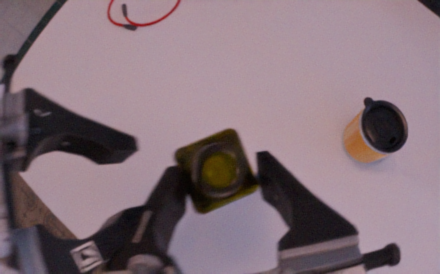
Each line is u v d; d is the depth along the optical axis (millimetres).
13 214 103
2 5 785
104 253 134
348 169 477
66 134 135
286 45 501
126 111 488
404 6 518
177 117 486
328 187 474
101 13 515
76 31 511
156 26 508
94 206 470
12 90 499
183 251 463
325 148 481
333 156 479
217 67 496
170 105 489
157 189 176
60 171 477
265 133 483
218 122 485
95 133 150
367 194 473
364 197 472
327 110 488
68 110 137
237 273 459
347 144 449
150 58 499
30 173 477
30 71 503
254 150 480
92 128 149
